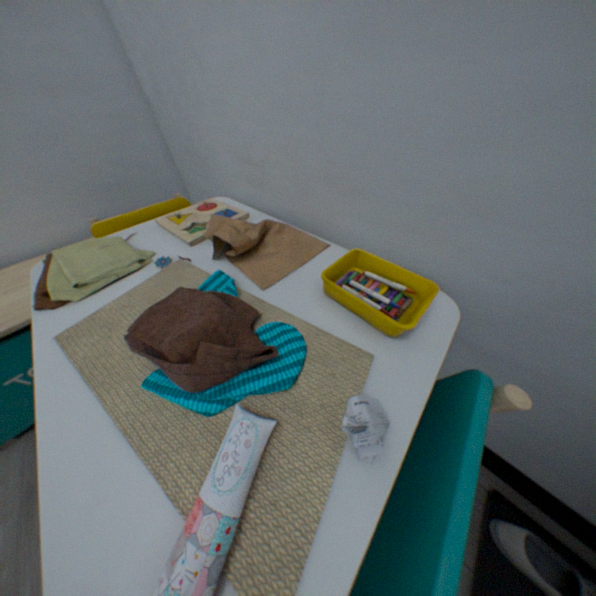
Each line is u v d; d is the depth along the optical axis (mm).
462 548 131
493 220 246
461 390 222
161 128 766
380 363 247
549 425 348
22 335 509
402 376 235
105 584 142
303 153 383
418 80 223
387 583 151
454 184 253
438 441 201
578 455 342
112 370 251
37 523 500
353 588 176
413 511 173
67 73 576
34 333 303
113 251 411
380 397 220
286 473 176
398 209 319
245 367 208
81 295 348
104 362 259
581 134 174
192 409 207
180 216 544
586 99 164
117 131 704
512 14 165
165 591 121
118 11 536
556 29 156
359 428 190
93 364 258
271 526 155
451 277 321
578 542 444
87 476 184
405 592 135
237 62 371
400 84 235
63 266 359
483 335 339
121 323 304
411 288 309
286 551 146
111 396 229
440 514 149
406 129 255
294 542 149
